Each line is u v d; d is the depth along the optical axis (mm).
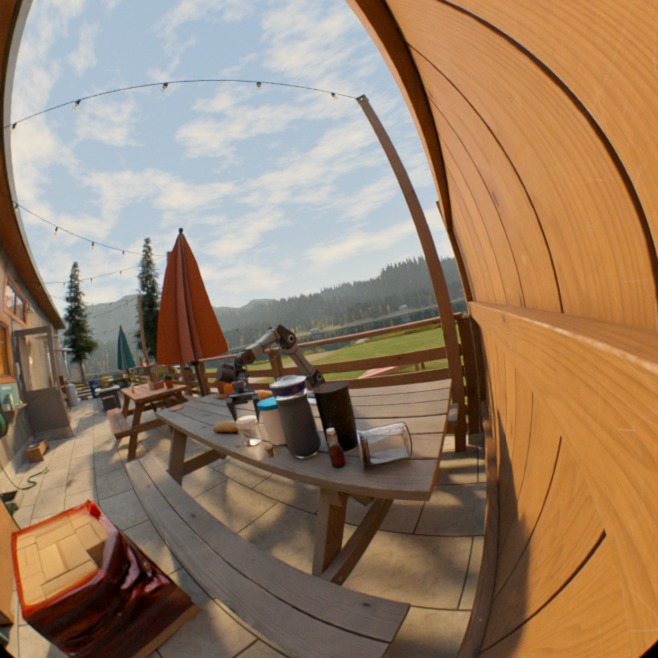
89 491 848
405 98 370
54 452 1227
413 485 366
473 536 548
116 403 3870
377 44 214
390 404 881
